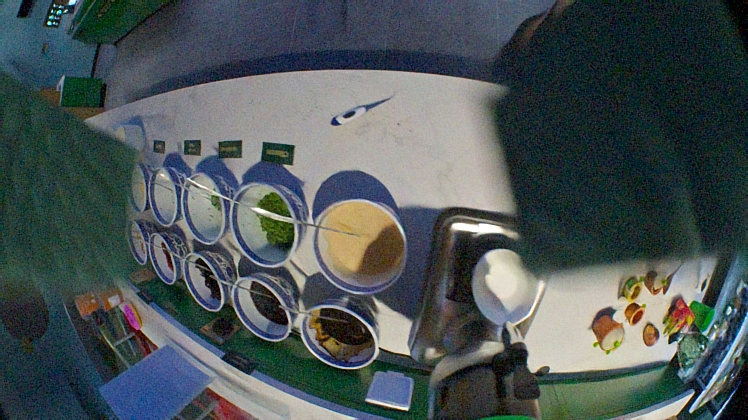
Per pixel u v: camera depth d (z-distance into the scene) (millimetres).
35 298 1541
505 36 995
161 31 1677
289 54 1345
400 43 1165
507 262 386
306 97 506
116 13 1302
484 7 989
